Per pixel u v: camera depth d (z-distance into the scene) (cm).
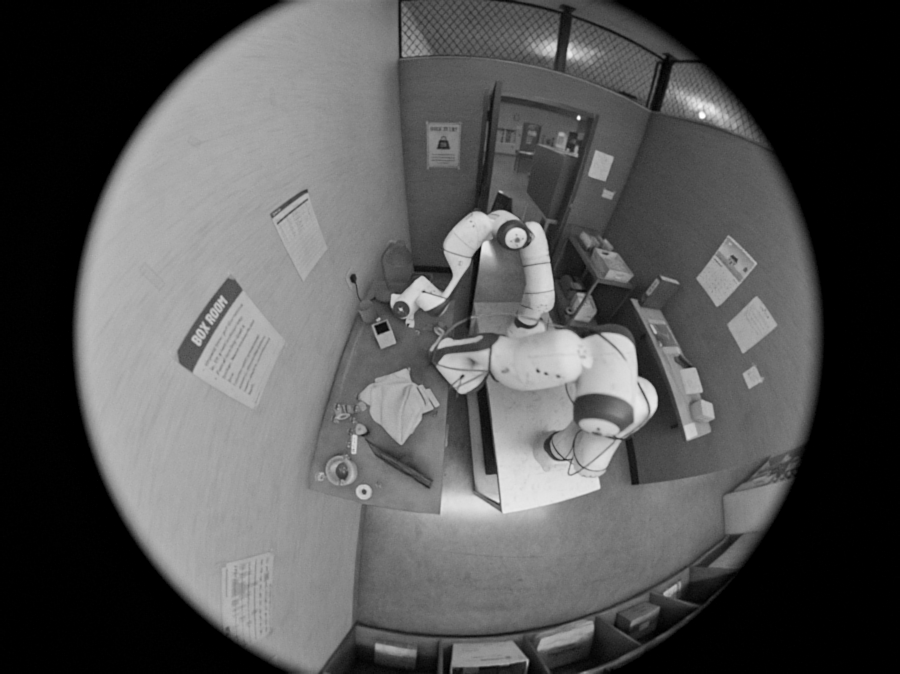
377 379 94.3
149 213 12.8
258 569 28.3
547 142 859.3
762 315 43.5
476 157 160.5
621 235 173.0
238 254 38.4
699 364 89.9
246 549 28.4
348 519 97.5
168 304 21.3
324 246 78.3
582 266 247.6
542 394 94.8
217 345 34.8
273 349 55.7
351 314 113.1
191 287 26.5
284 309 60.2
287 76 27.2
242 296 42.0
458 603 83.6
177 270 22.4
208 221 27.1
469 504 131.6
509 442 82.3
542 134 835.1
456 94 113.7
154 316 18.3
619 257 162.7
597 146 129.9
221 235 31.8
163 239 17.5
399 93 112.4
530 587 88.6
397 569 99.2
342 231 91.4
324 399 87.5
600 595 72.7
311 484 65.3
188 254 24.3
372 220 124.9
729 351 66.6
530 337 39.0
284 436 58.7
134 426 12.0
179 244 21.5
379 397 86.4
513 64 86.6
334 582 64.1
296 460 63.2
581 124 708.5
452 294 78.4
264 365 51.7
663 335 112.8
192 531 16.1
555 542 109.3
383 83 83.7
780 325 32.0
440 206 205.0
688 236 93.4
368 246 125.5
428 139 148.3
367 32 43.2
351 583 80.2
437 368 61.2
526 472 74.7
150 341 17.6
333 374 96.1
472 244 66.7
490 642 56.9
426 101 119.4
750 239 44.7
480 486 128.1
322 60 34.3
